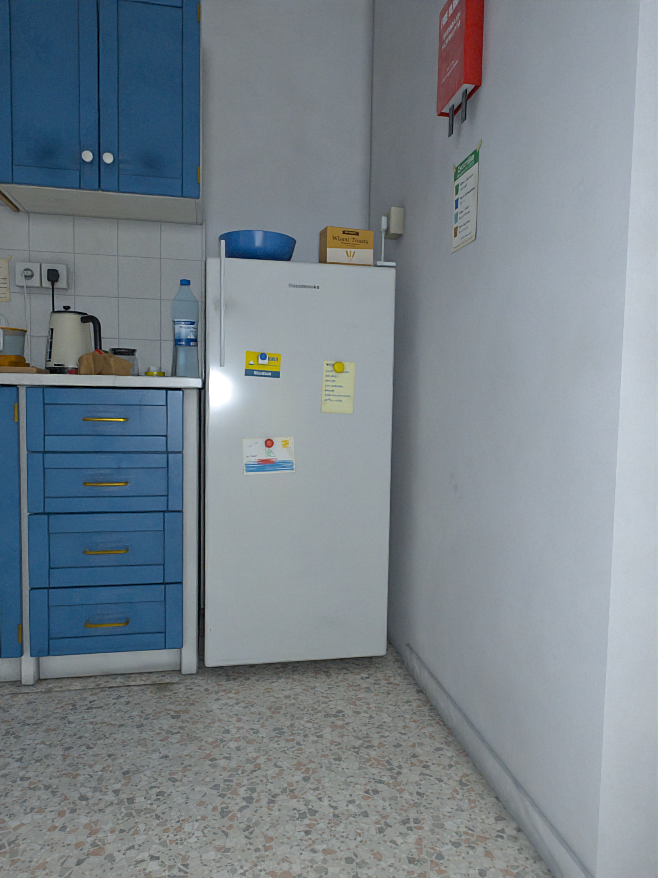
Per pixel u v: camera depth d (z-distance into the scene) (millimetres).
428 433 1752
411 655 1860
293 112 2346
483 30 1408
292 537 1815
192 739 1496
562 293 1087
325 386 1802
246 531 1788
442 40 1535
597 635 984
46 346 2229
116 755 1424
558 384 1098
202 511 2388
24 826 1187
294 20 2323
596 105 993
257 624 1814
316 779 1348
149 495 1763
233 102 2302
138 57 1930
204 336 2333
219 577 1782
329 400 1807
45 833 1169
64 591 1731
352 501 1843
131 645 1777
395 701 1701
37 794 1281
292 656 1841
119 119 1932
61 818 1211
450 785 1336
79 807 1244
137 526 1756
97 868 1085
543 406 1147
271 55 2316
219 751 1447
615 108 946
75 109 1906
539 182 1165
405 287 1965
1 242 2177
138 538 1766
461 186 1524
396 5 2075
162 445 1753
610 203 957
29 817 1212
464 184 1506
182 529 1782
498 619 1322
